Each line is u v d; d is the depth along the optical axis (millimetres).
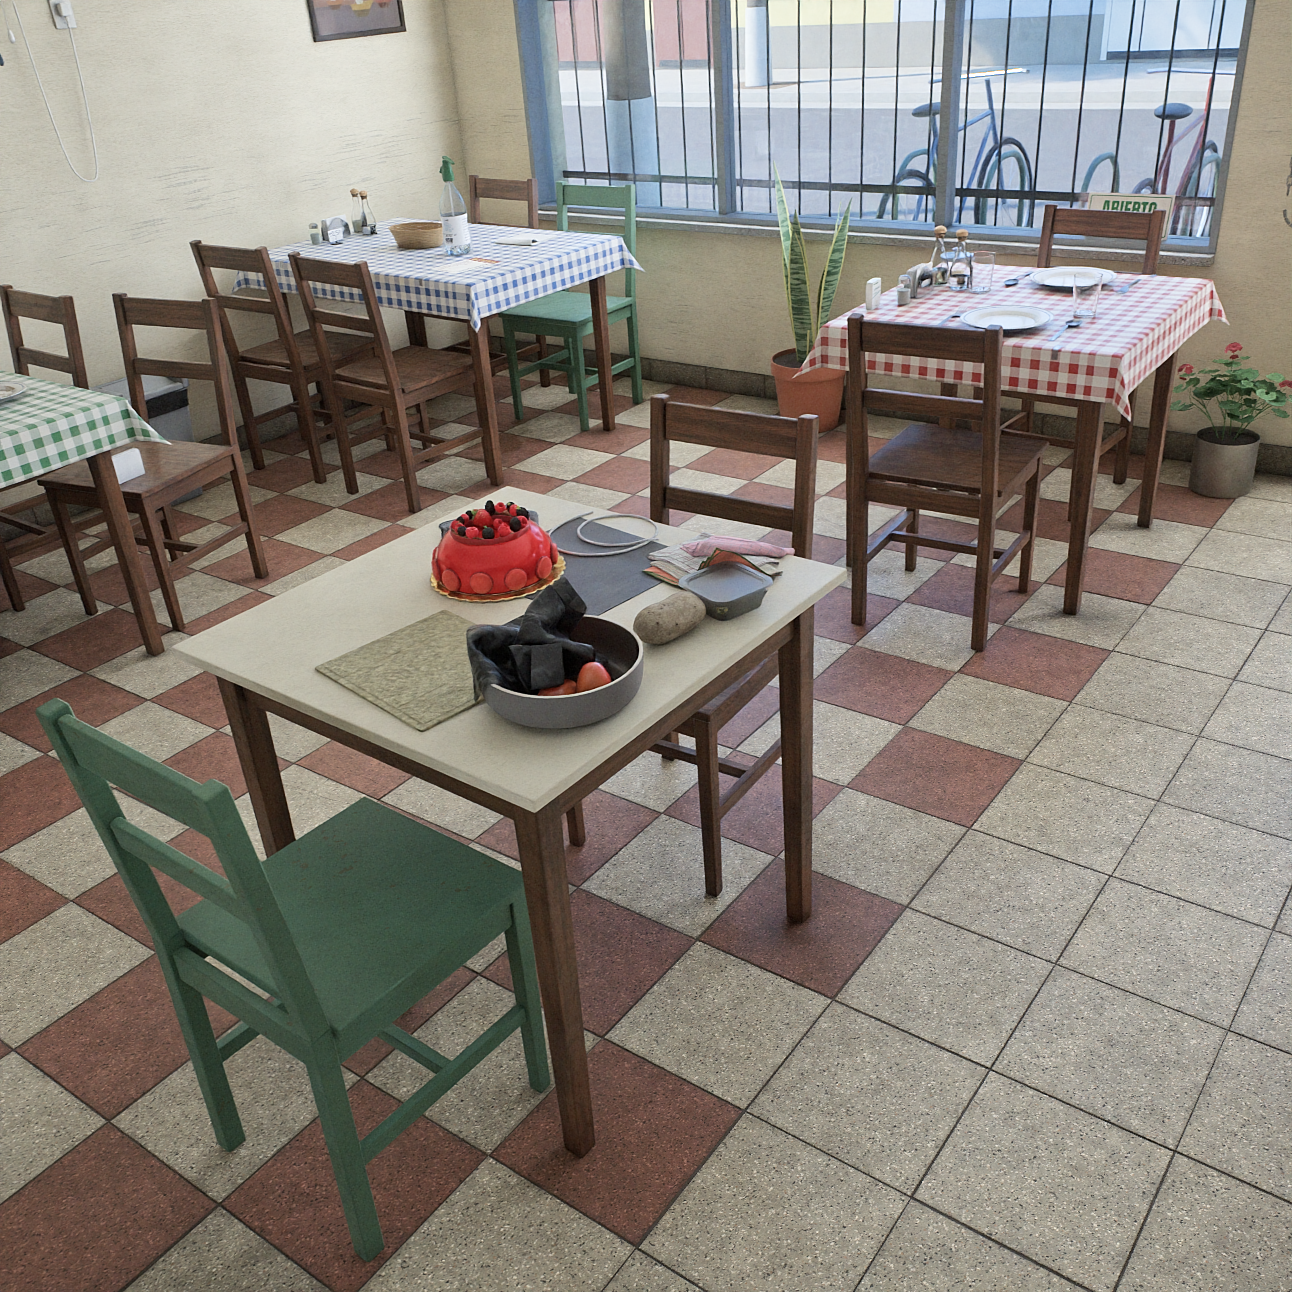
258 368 4748
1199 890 2520
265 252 4391
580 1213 1967
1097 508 4171
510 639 1844
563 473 4771
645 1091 2165
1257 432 4297
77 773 1711
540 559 2175
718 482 4589
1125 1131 2036
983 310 3482
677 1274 1868
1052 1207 1925
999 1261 1853
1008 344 3258
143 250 4684
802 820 2382
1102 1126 2047
